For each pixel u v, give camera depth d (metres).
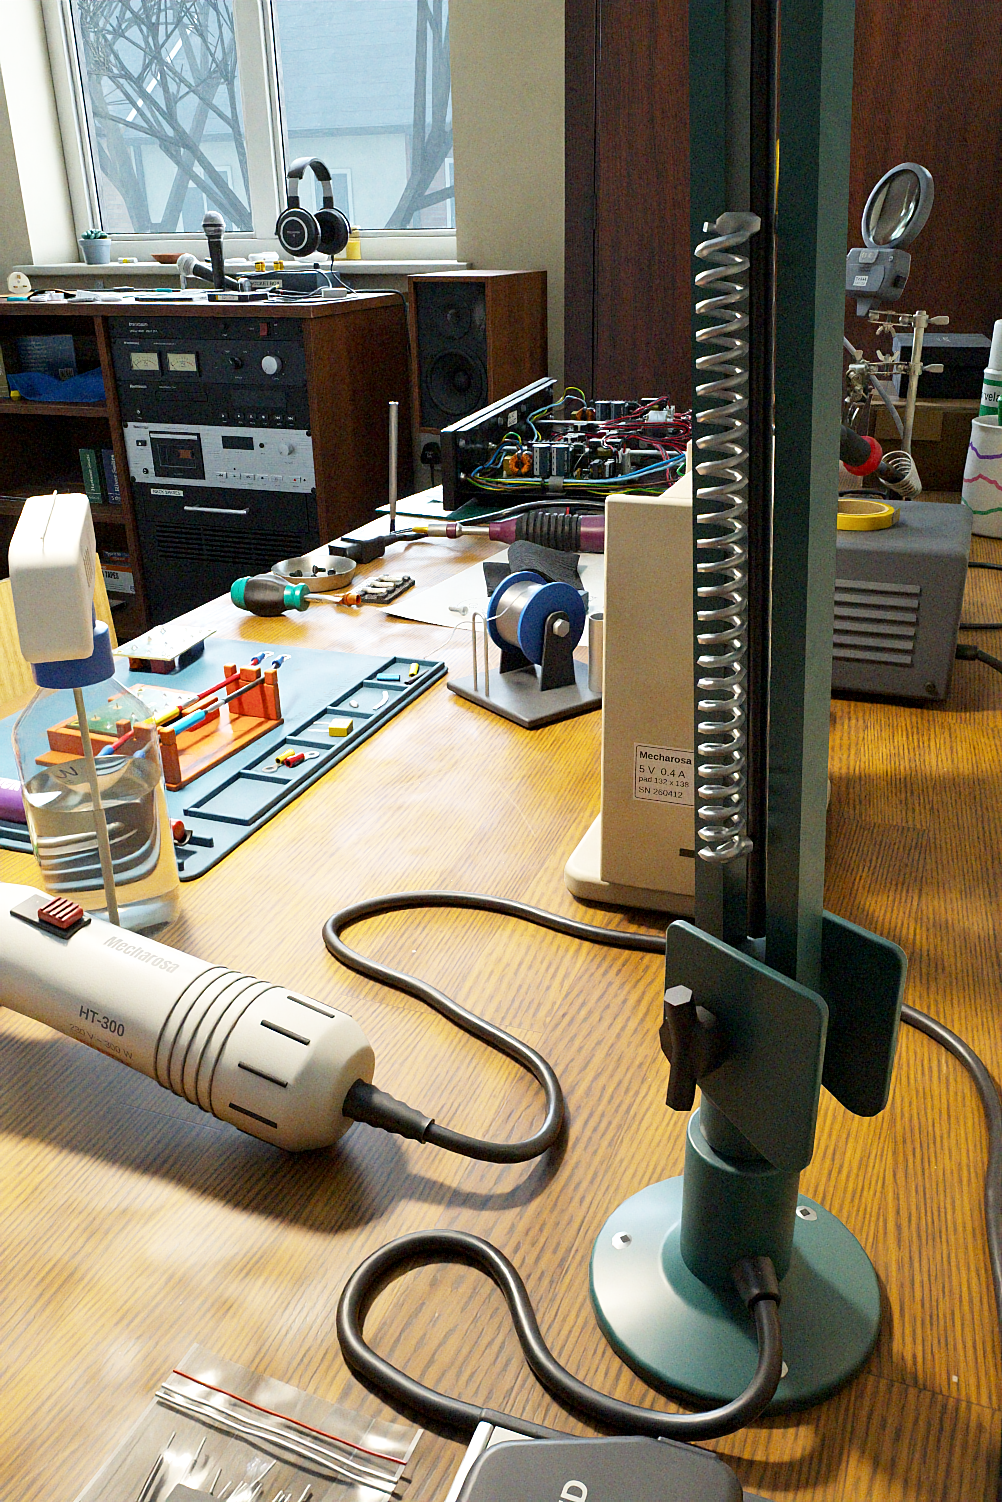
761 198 0.227
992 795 0.610
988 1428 0.293
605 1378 0.307
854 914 0.509
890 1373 0.307
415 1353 0.315
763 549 0.251
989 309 2.222
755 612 0.256
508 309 2.418
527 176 2.614
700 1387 0.299
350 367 2.588
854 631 0.707
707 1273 0.315
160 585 2.816
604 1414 0.293
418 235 2.944
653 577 0.443
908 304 2.265
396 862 0.556
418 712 0.725
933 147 2.151
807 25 0.207
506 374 2.459
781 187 0.220
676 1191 0.357
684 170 2.309
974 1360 0.310
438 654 0.821
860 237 2.249
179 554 2.763
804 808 0.259
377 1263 0.336
